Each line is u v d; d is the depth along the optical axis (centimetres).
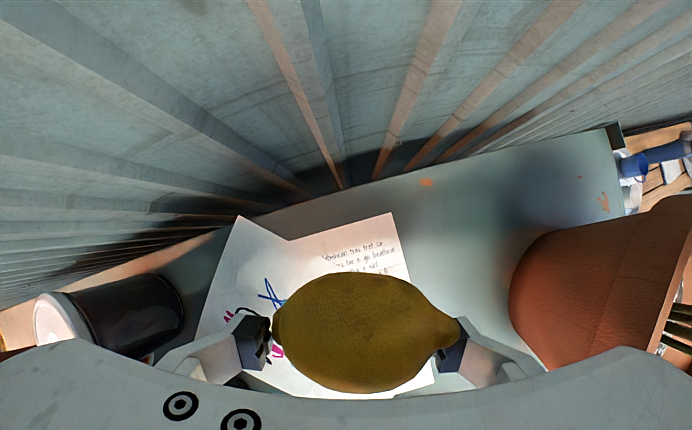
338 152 29.2
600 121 47.5
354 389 6.8
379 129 28.1
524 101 24.7
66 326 8.3
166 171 19.4
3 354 10.3
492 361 6.6
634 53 12.5
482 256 20.1
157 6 5.3
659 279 5.5
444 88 20.3
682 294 9.0
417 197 20.0
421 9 9.7
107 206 18.6
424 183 20.0
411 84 17.5
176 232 50.3
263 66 11.6
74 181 12.5
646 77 18.8
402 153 44.4
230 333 7.6
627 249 7.8
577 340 9.6
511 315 19.2
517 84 21.3
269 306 20.2
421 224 20.1
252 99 14.5
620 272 7.6
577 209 19.9
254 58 10.7
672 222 5.9
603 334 7.4
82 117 8.0
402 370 6.4
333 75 14.7
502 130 41.9
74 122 7.9
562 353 10.8
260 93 14.1
